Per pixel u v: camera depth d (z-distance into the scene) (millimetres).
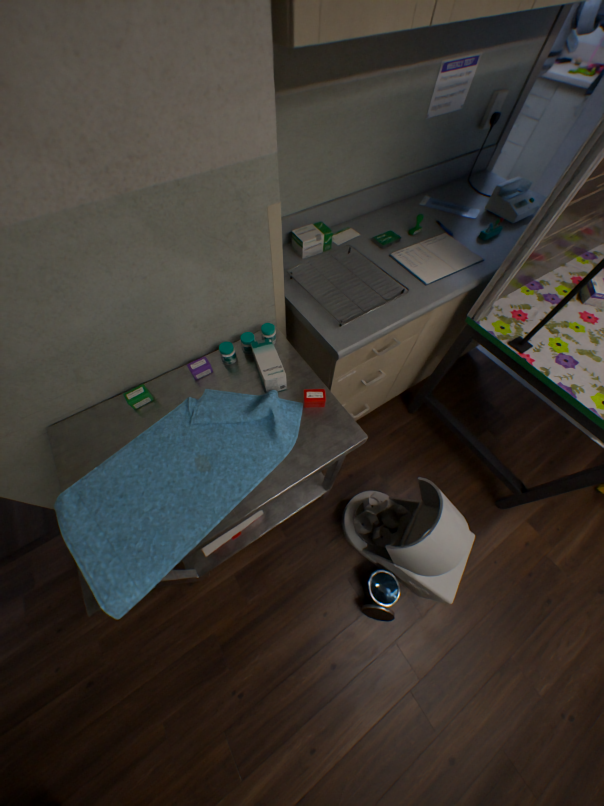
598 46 2487
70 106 429
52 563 1390
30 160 447
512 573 1354
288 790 1024
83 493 707
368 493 1441
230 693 1153
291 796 1017
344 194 1174
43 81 401
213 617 1278
